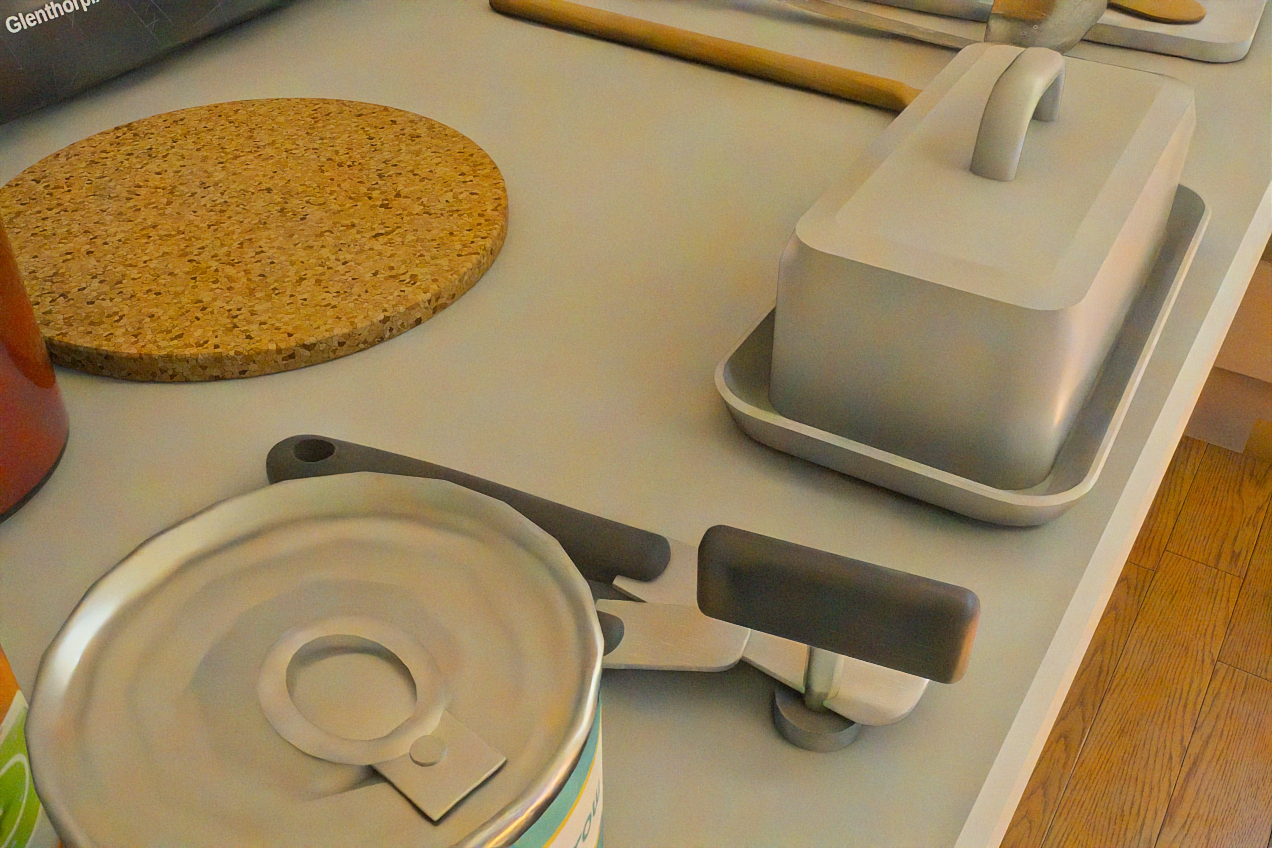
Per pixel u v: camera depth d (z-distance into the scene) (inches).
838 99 20.75
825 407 13.32
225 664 6.17
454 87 21.08
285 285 15.43
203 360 14.31
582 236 17.18
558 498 12.96
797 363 13.20
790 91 21.00
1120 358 14.52
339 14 23.70
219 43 22.56
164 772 5.67
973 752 10.48
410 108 20.42
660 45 22.04
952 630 9.32
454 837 5.43
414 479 7.05
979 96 15.06
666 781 10.24
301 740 5.72
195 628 6.35
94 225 16.58
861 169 13.68
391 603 6.49
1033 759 11.66
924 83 21.28
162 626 6.39
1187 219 16.85
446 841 5.41
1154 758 45.68
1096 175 13.46
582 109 20.41
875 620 9.55
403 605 6.48
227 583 6.60
